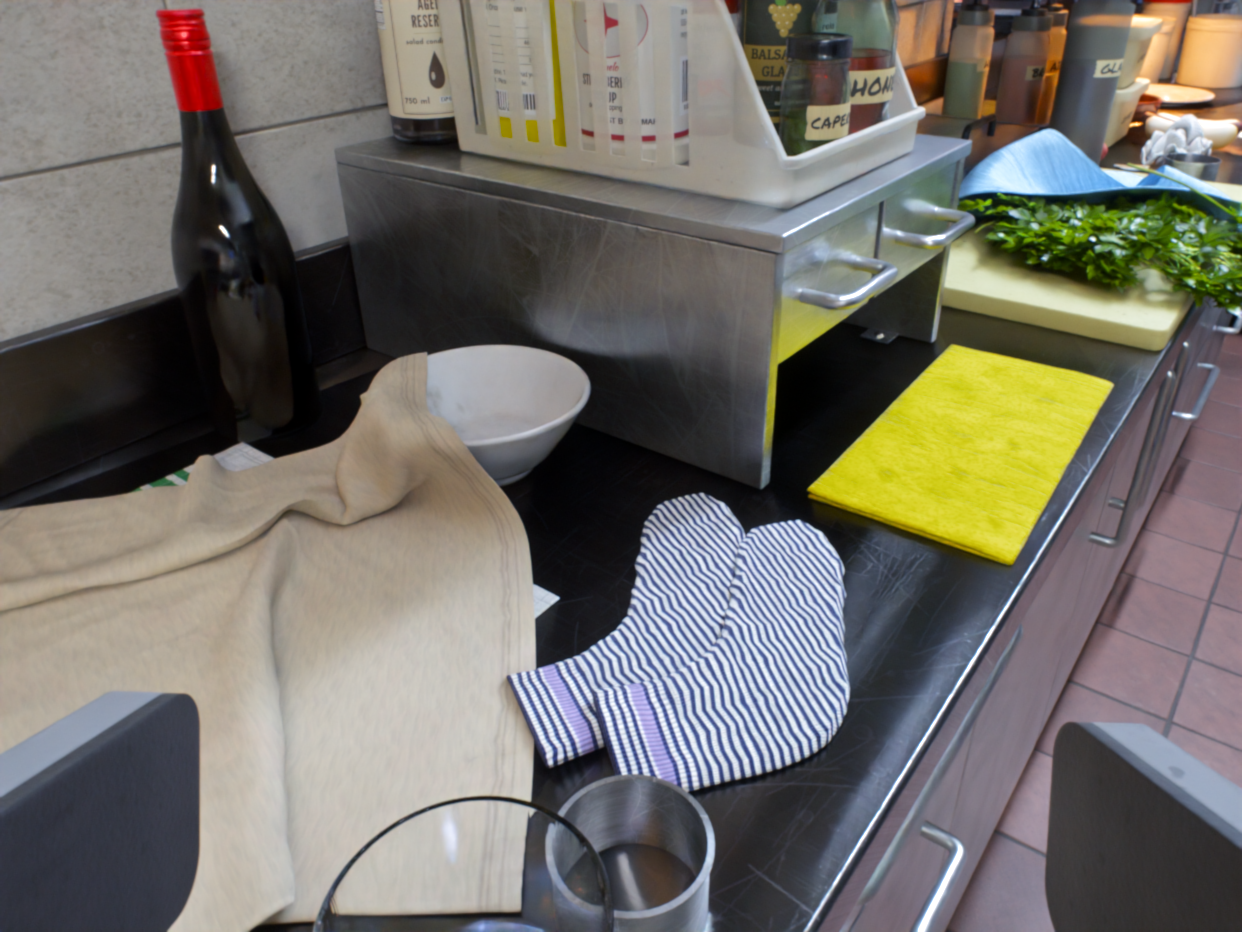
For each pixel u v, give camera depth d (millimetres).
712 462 658
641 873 387
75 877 72
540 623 524
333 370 819
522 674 478
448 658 494
